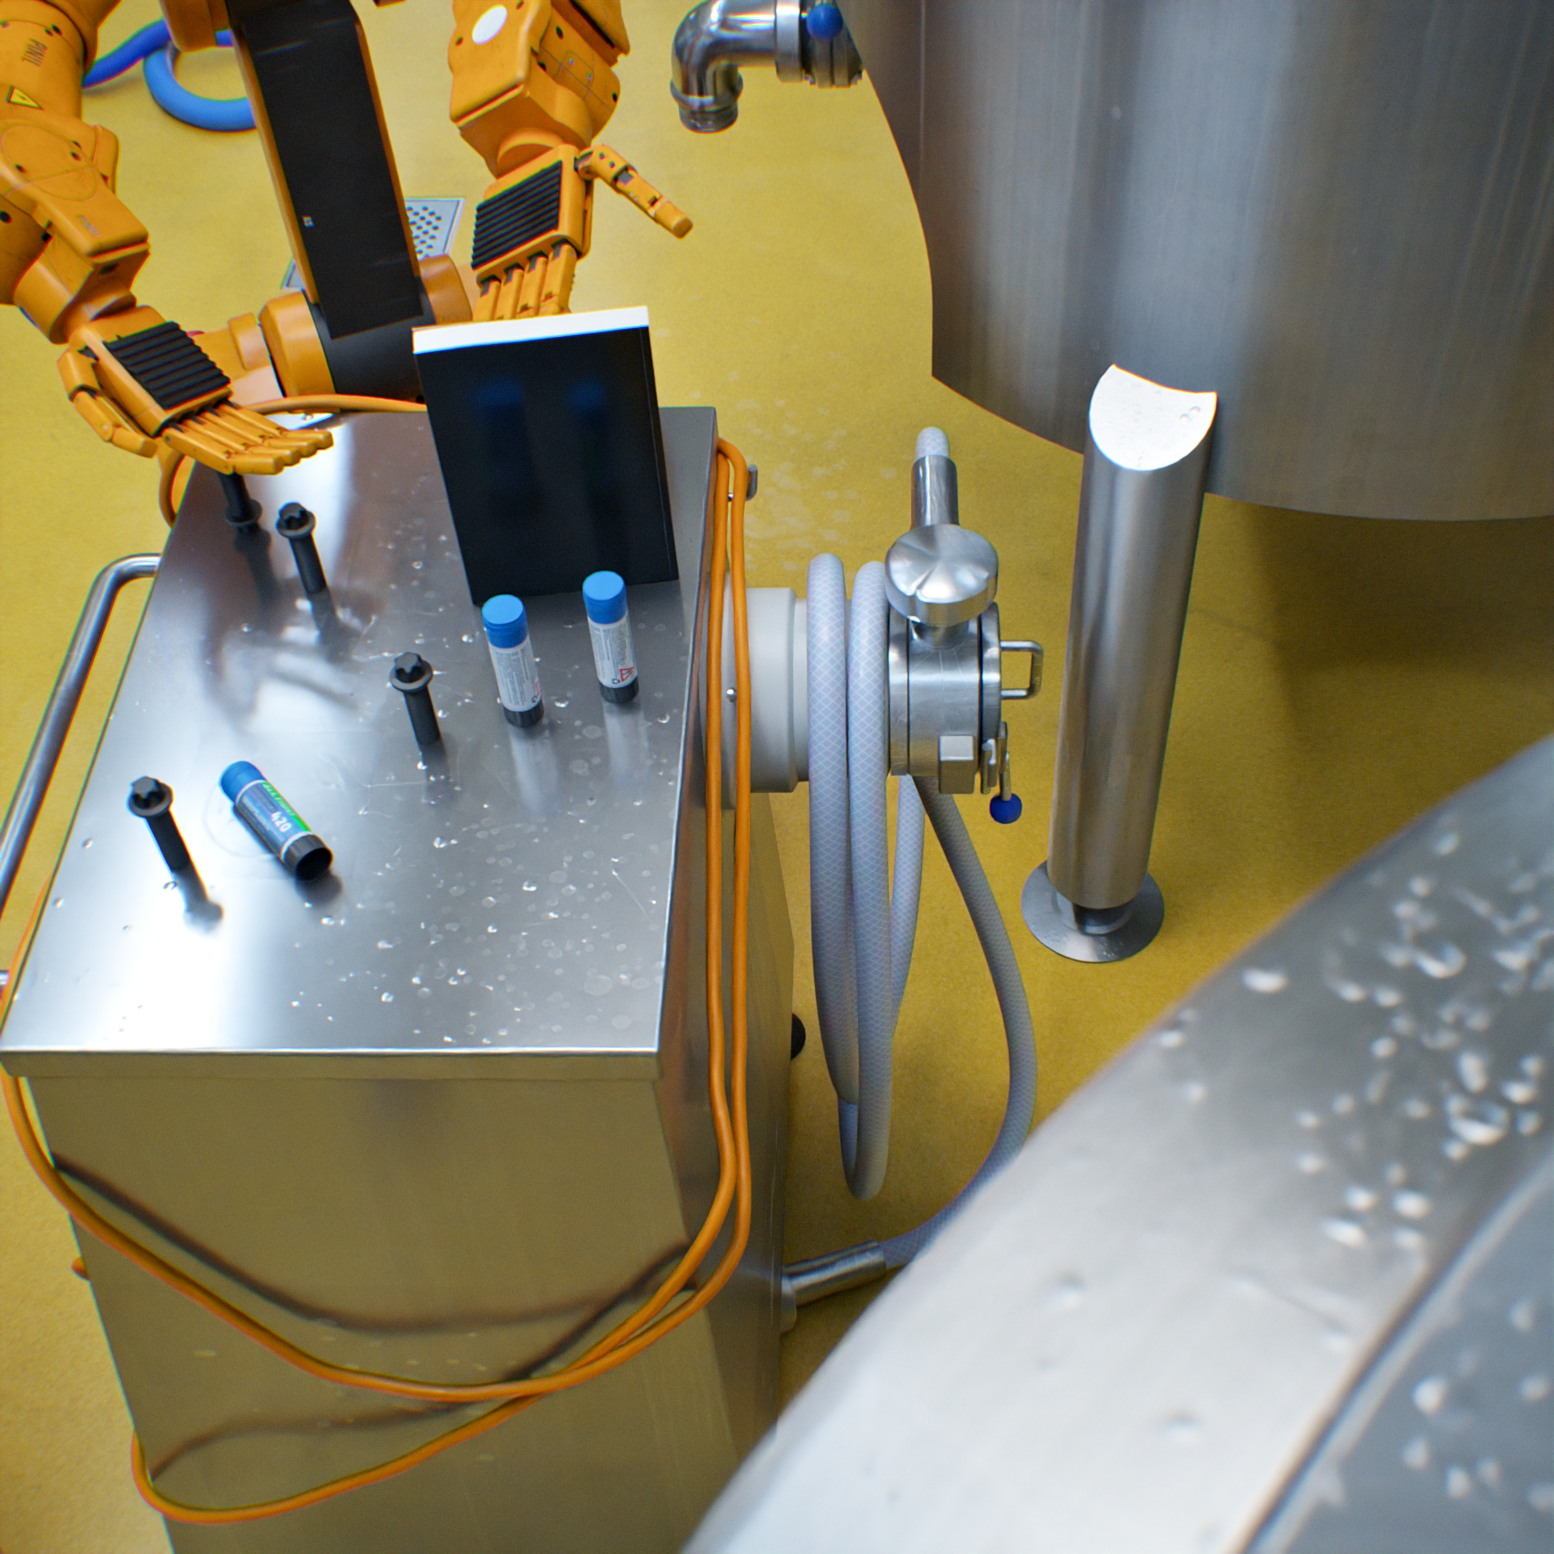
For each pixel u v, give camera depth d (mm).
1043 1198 342
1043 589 2541
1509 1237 271
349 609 1340
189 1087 1152
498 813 1216
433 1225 1248
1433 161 1448
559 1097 1144
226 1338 1362
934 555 1353
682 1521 1539
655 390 1219
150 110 3419
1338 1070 347
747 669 1364
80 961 1159
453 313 1993
